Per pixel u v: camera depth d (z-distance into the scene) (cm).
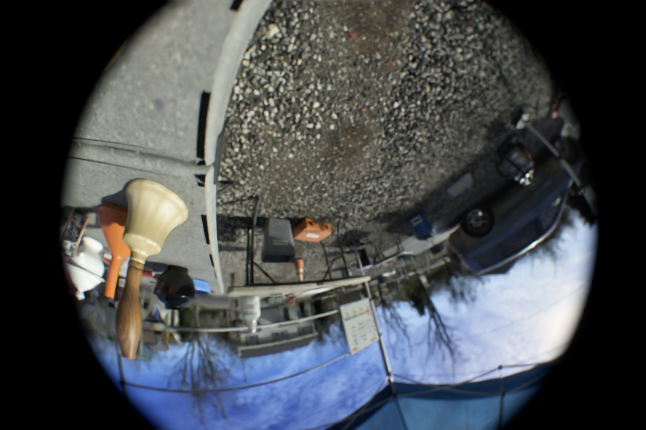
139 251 7.5
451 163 123.0
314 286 96.6
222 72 5.4
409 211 195.7
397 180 132.2
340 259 331.0
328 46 41.9
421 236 193.6
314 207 141.9
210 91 5.8
